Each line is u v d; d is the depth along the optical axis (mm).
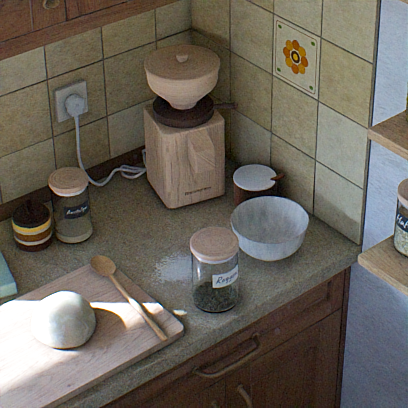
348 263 2213
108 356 1870
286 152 2327
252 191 2290
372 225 2178
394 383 2286
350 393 2436
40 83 2226
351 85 2085
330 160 2211
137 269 2131
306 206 2330
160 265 2145
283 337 2198
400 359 2242
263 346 2159
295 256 2186
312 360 2330
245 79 2366
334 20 2066
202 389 2067
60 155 2338
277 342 2190
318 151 2235
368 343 2317
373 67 2023
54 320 1872
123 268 2132
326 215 2282
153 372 1894
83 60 2287
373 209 2160
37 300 2002
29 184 2305
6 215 2267
